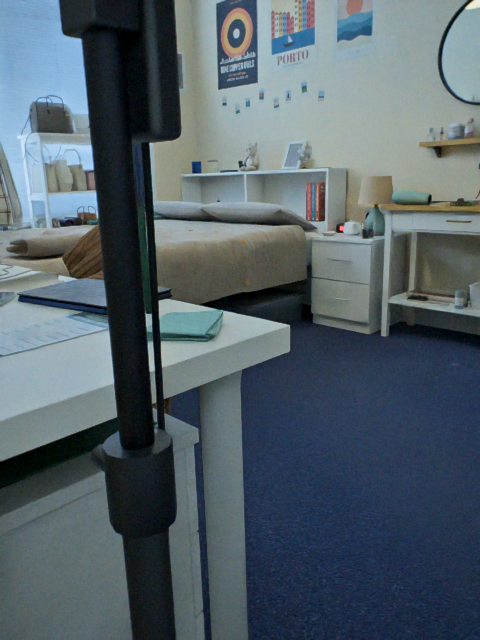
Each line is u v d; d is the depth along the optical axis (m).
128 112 0.206
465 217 2.627
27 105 3.964
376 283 3.099
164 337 0.604
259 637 1.100
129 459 0.230
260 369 2.625
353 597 1.195
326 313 3.307
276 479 1.670
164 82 0.203
